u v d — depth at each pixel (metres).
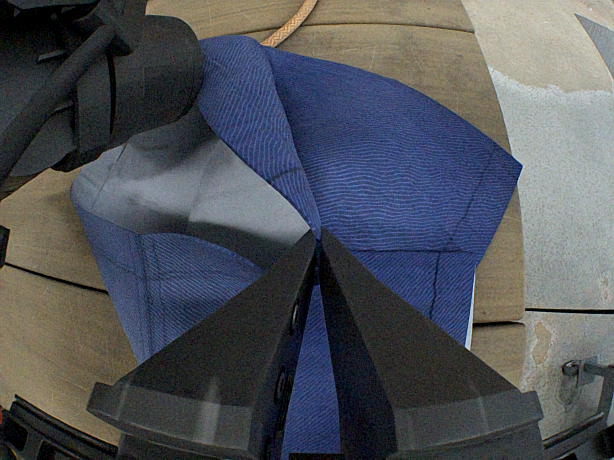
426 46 0.178
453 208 0.143
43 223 0.204
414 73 0.174
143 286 0.128
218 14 0.222
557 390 0.702
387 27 0.187
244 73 0.123
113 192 0.183
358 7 0.197
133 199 0.185
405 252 0.138
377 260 0.138
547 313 0.783
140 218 0.180
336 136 0.142
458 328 0.133
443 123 0.156
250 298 0.059
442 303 0.135
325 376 0.140
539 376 0.736
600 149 0.852
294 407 0.138
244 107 0.115
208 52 0.129
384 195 0.136
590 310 0.254
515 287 0.136
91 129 0.078
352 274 0.070
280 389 0.051
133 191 0.186
